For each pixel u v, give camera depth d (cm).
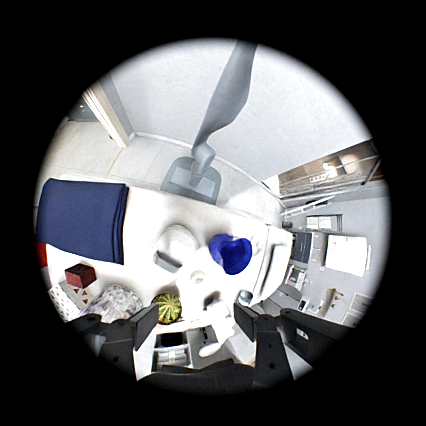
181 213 22.7
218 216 27.9
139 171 60.2
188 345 36.5
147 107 26.4
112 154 42.2
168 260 14.3
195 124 50.4
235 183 110.9
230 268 17.5
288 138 39.4
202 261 24.4
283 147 50.5
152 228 18.8
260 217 133.5
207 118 13.2
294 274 123.8
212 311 18.0
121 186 13.5
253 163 89.3
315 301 55.9
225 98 7.5
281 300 121.0
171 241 14.8
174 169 50.2
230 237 17.7
